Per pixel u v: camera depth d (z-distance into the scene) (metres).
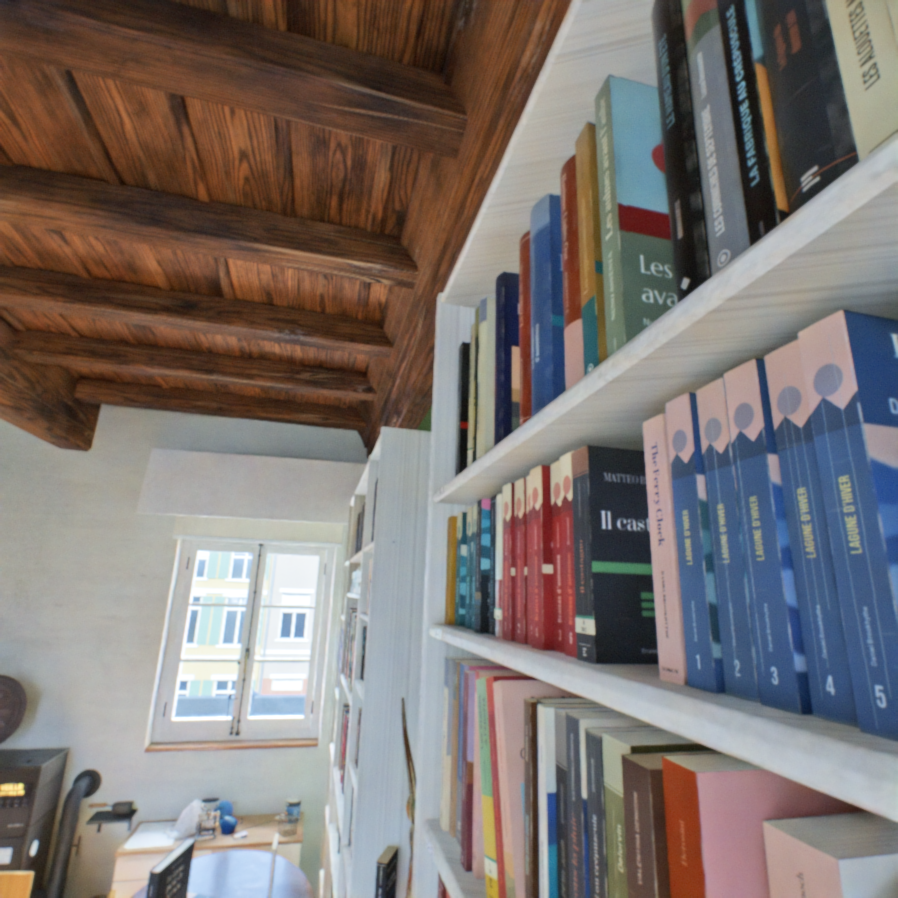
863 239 0.205
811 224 0.202
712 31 0.312
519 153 0.609
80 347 2.655
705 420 0.295
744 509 0.259
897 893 0.201
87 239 1.919
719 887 0.261
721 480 0.279
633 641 0.377
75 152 1.530
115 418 3.512
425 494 1.680
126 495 3.413
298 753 3.289
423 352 1.988
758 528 0.250
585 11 0.459
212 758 3.174
